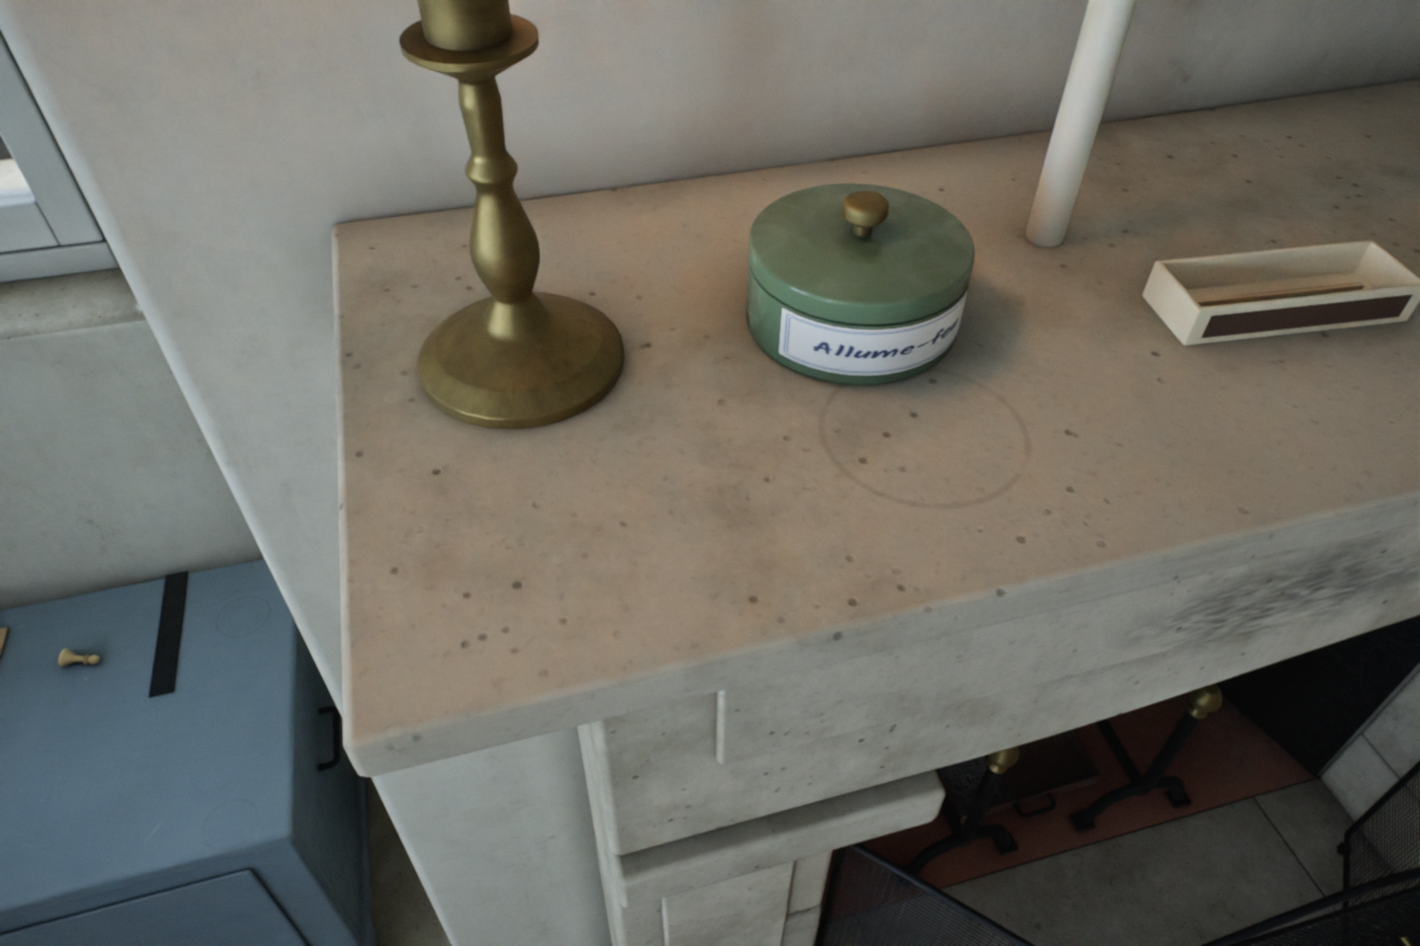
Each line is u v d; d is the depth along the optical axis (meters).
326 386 0.652
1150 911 1.681
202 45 0.495
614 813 0.604
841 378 0.471
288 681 1.383
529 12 0.526
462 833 1.110
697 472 0.431
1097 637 0.606
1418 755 1.633
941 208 0.498
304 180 0.554
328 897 1.403
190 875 1.258
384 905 1.676
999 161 0.636
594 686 0.354
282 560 0.748
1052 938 1.647
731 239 0.566
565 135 0.578
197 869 1.254
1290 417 0.462
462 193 0.585
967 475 0.432
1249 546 0.415
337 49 0.513
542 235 0.566
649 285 0.532
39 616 1.458
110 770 1.286
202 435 1.419
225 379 0.627
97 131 0.508
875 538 0.405
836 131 0.627
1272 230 0.579
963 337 0.503
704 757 0.586
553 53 0.544
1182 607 0.610
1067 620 0.580
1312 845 1.768
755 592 0.384
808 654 0.376
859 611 0.378
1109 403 0.467
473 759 1.012
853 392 0.471
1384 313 0.509
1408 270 0.511
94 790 1.267
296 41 0.505
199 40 0.493
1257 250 0.564
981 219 0.585
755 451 0.441
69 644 1.424
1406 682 1.639
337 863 1.488
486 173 0.403
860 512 0.415
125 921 1.278
